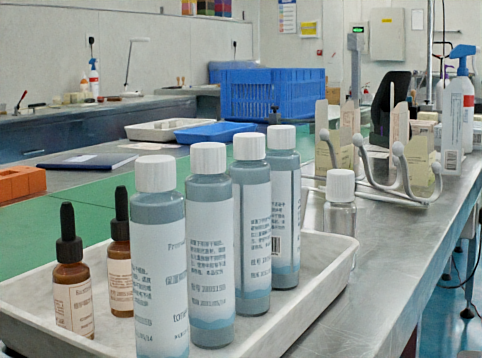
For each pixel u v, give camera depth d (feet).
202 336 1.402
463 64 4.394
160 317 1.190
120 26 13.049
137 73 13.733
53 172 3.906
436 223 2.509
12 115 8.519
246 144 1.527
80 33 11.923
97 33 12.389
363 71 33.311
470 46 4.353
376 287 1.813
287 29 35.708
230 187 1.383
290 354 1.407
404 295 1.739
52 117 8.700
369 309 1.651
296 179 1.728
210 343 1.401
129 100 11.207
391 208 2.791
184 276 1.224
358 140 2.852
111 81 12.928
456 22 29.821
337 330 1.527
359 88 8.721
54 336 1.240
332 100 23.632
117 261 1.553
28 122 8.273
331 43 33.948
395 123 3.758
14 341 1.365
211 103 15.750
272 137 1.721
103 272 1.818
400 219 2.591
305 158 4.242
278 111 6.700
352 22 32.893
